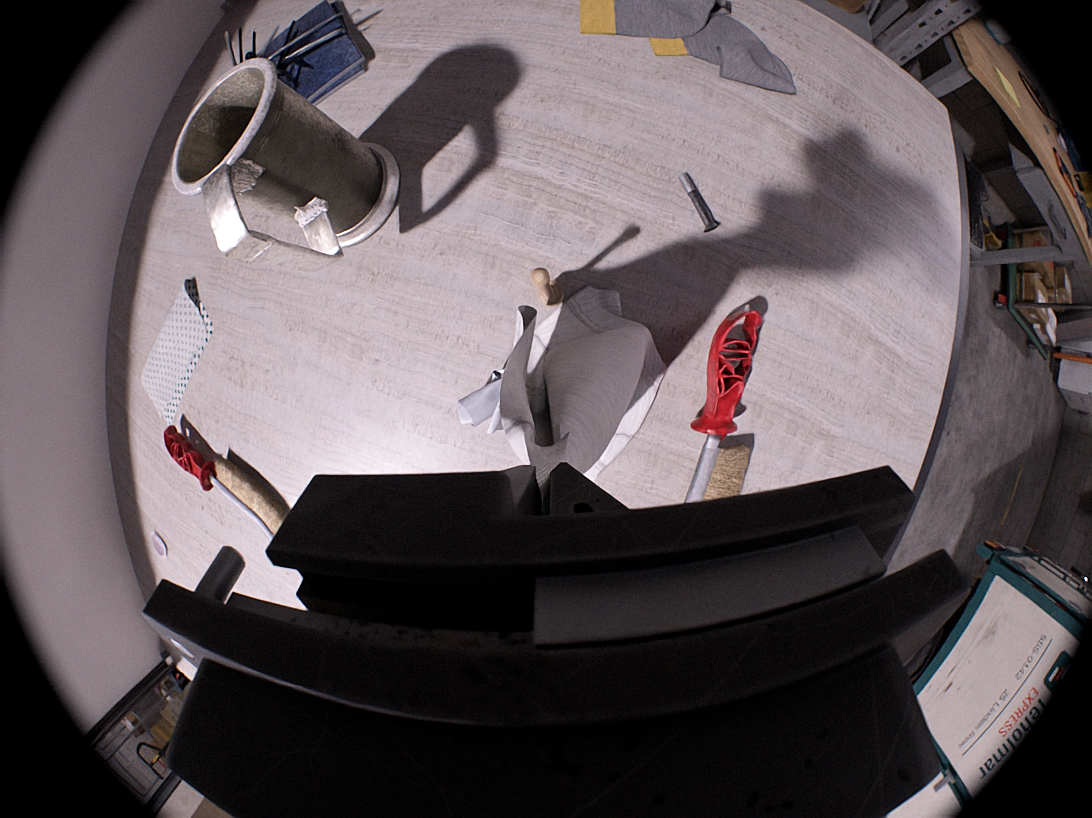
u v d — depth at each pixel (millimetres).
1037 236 597
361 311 344
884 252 304
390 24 290
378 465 366
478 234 329
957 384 1077
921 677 738
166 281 351
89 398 346
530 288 334
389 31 292
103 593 336
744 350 300
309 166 206
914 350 317
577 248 326
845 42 255
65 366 271
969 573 1209
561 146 312
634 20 278
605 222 322
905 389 325
